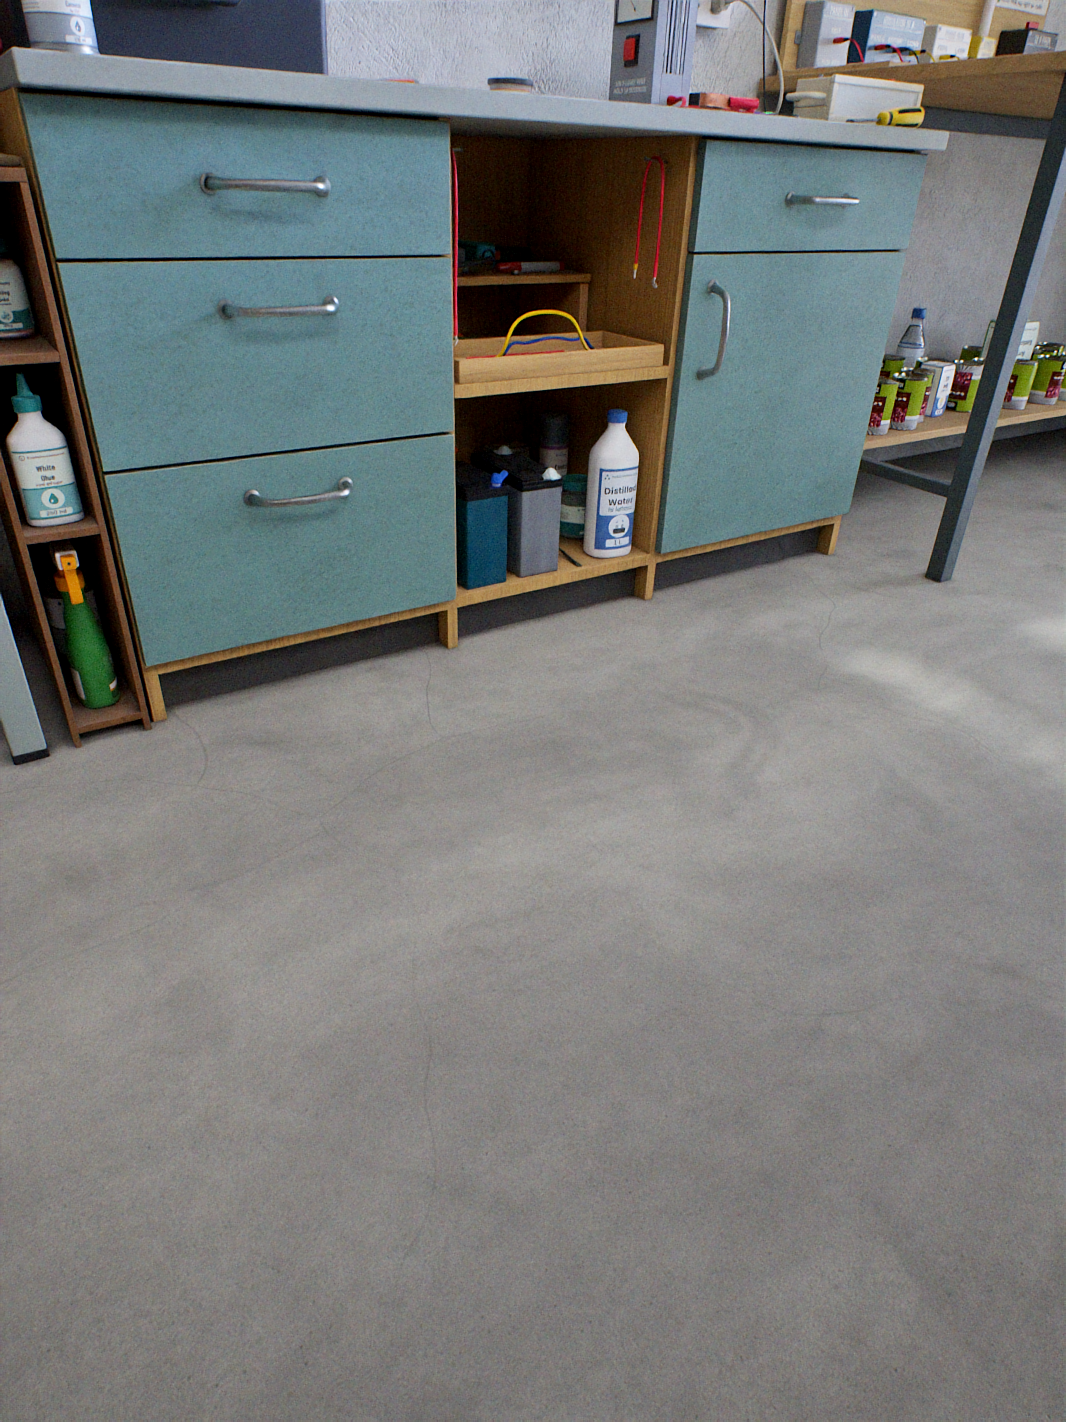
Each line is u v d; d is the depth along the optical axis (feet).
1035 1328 1.980
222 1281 2.014
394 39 4.626
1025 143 7.470
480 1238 2.113
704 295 4.537
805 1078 2.521
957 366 7.050
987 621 5.272
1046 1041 2.656
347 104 3.201
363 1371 1.871
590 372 4.462
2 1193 2.172
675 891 3.173
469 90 3.401
